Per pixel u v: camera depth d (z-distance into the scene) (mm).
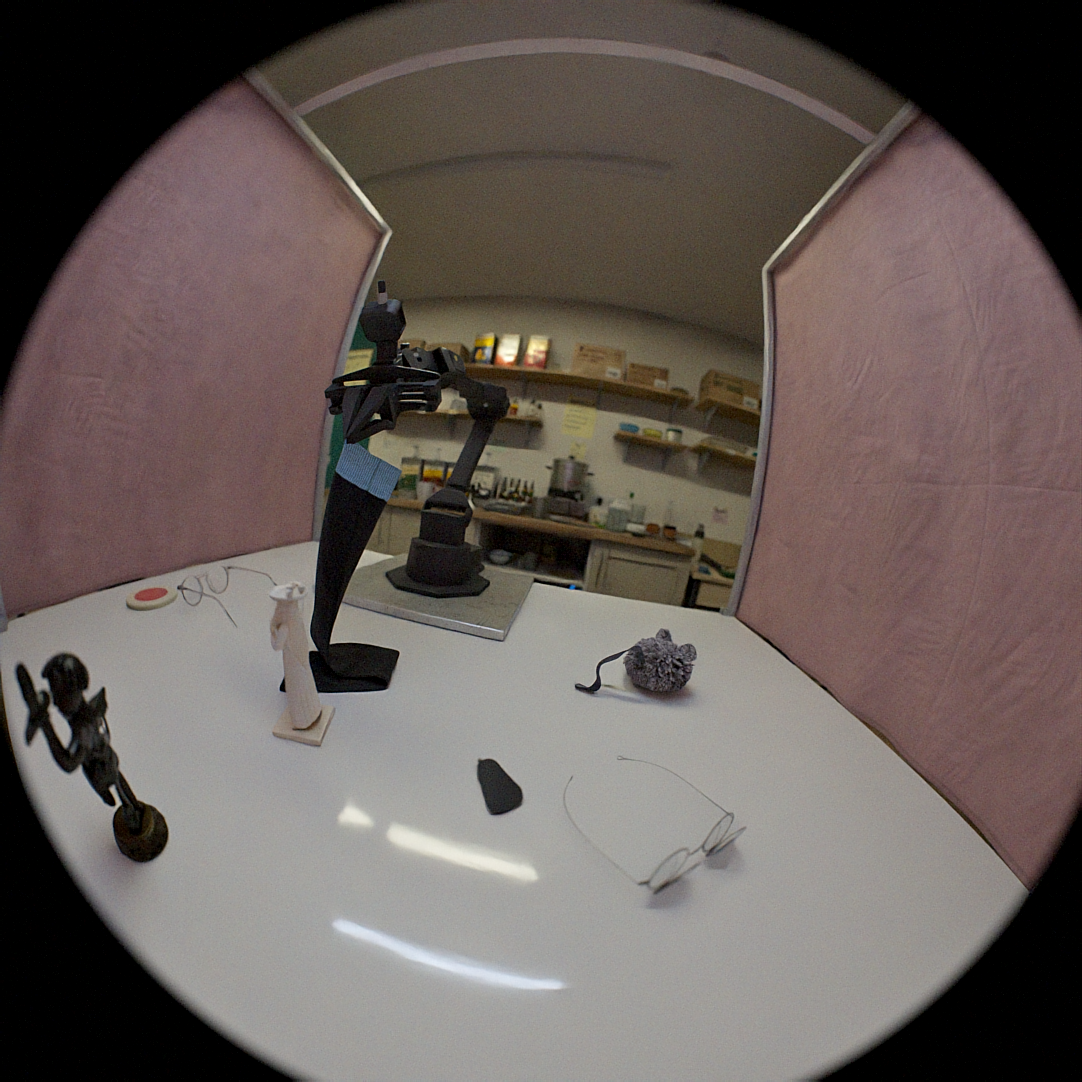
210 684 206
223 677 225
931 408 247
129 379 196
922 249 156
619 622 661
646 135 534
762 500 769
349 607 485
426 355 415
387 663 341
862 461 416
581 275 1616
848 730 311
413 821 170
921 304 208
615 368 1831
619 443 2103
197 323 289
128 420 223
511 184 887
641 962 90
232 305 353
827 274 415
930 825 120
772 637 655
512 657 446
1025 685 91
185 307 246
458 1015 52
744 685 442
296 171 265
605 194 909
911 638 284
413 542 610
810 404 572
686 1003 60
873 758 245
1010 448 125
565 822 196
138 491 282
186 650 229
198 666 218
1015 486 125
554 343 2011
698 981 72
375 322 284
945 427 230
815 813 188
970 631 183
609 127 525
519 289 1857
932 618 254
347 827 146
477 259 1513
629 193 877
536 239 1305
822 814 185
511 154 689
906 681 277
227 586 416
